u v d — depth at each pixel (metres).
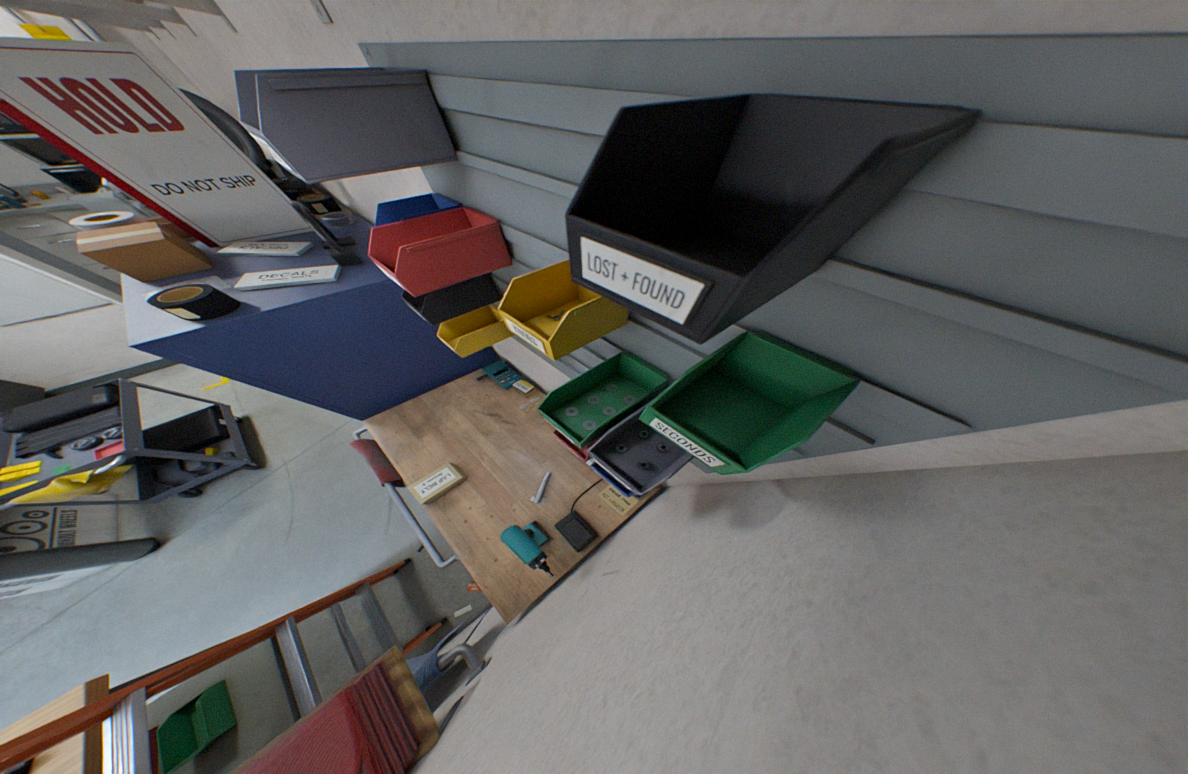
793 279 0.130
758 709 0.146
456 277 0.378
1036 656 0.100
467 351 0.644
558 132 0.210
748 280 0.082
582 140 0.202
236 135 1.134
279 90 0.210
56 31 1.111
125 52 0.510
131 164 0.596
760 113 0.123
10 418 1.215
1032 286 0.115
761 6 0.111
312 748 0.329
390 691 0.398
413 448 0.918
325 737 0.334
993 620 0.115
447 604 1.287
